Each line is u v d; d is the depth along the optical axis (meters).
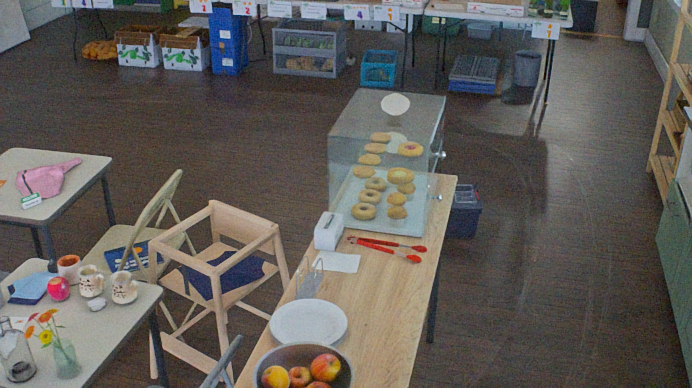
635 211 4.247
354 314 2.038
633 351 3.120
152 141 5.108
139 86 6.136
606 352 3.119
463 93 6.003
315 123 5.405
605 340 3.192
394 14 5.720
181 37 6.338
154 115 5.545
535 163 4.823
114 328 2.160
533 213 4.222
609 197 4.402
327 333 1.931
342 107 5.696
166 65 6.533
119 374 2.979
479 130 5.311
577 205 4.310
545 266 3.728
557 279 3.623
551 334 3.236
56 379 1.951
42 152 3.285
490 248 3.883
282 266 2.771
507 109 5.693
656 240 3.748
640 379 2.958
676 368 3.012
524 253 3.839
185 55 6.428
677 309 3.144
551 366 3.044
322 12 5.860
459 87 5.979
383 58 6.830
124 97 5.901
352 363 1.855
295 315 1.999
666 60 6.435
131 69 6.550
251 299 3.467
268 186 4.504
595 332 3.244
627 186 4.535
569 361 3.071
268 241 2.735
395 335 1.957
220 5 6.365
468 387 2.936
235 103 5.768
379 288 2.150
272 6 5.940
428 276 2.206
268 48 7.105
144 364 3.040
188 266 2.778
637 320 3.317
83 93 5.996
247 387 1.772
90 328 2.157
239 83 6.191
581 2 7.680
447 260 3.778
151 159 4.844
